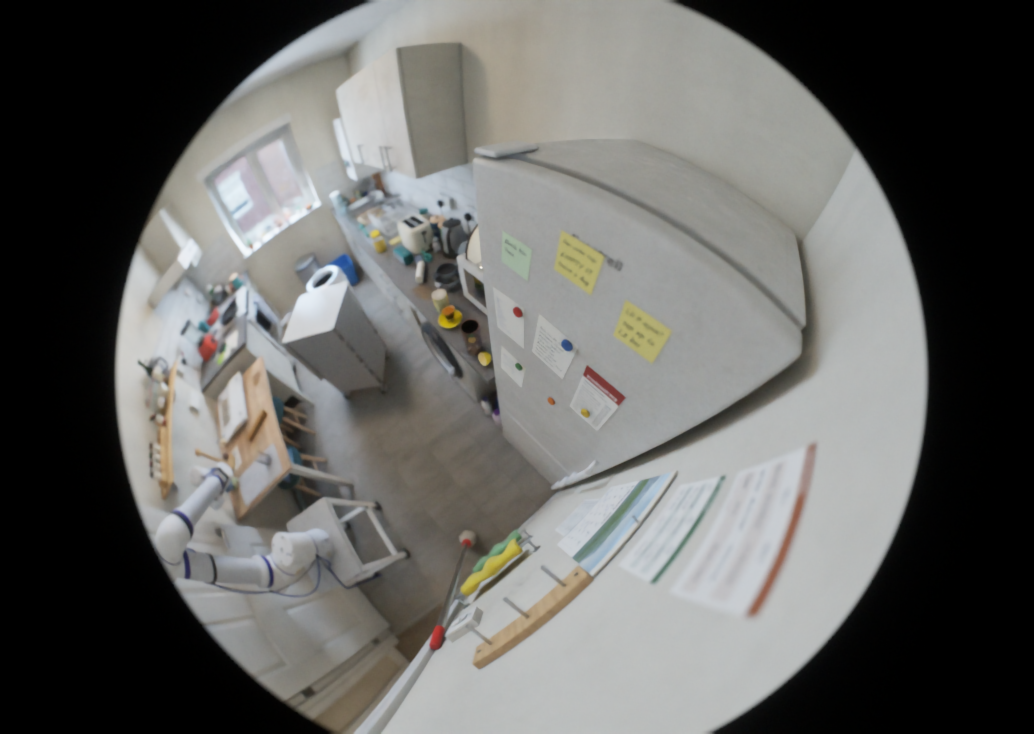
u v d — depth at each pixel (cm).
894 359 5.1
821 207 25.6
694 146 43.1
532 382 77.8
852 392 9.5
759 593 7.7
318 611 76.6
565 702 9.2
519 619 28.5
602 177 29.4
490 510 164.2
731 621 7.6
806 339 21.1
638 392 43.0
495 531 157.4
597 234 29.2
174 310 78.6
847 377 10.8
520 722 8.3
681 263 23.2
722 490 21.4
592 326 41.9
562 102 57.3
